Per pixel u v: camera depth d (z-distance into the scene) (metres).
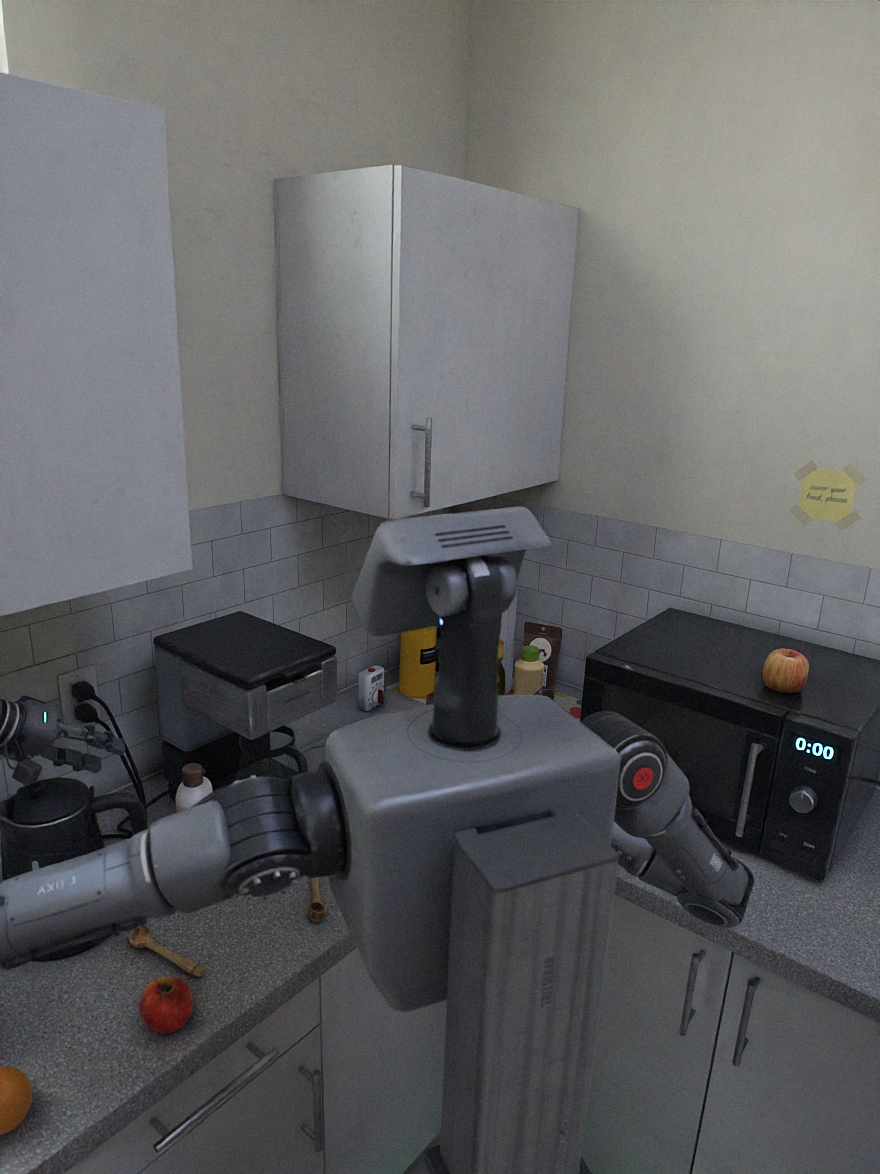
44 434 1.009
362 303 1.495
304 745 1.789
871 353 1.523
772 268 1.598
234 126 1.481
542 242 1.736
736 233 1.626
